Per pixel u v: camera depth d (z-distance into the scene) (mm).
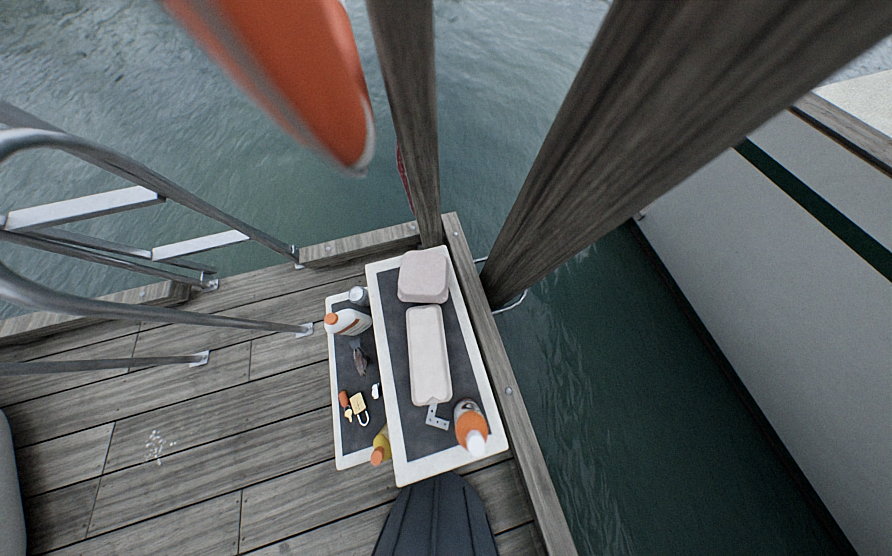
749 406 1193
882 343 632
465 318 638
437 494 654
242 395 920
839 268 666
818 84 199
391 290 673
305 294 1084
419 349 533
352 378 759
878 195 564
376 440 591
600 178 330
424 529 534
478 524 605
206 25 87
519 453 733
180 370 960
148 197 597
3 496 721
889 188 546
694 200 1041
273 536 754
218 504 788
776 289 840
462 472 813
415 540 507
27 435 877
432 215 732
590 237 467
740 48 181
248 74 104
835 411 793
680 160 272
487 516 698
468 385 571
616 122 270
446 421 538
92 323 998
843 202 620
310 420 881
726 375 1289
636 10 215
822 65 180
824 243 679
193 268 1011
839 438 809
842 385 749
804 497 1100
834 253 666
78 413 903
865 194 582
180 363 897
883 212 564
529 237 556
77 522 776
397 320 638
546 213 458
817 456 919
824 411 825
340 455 678
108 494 803
